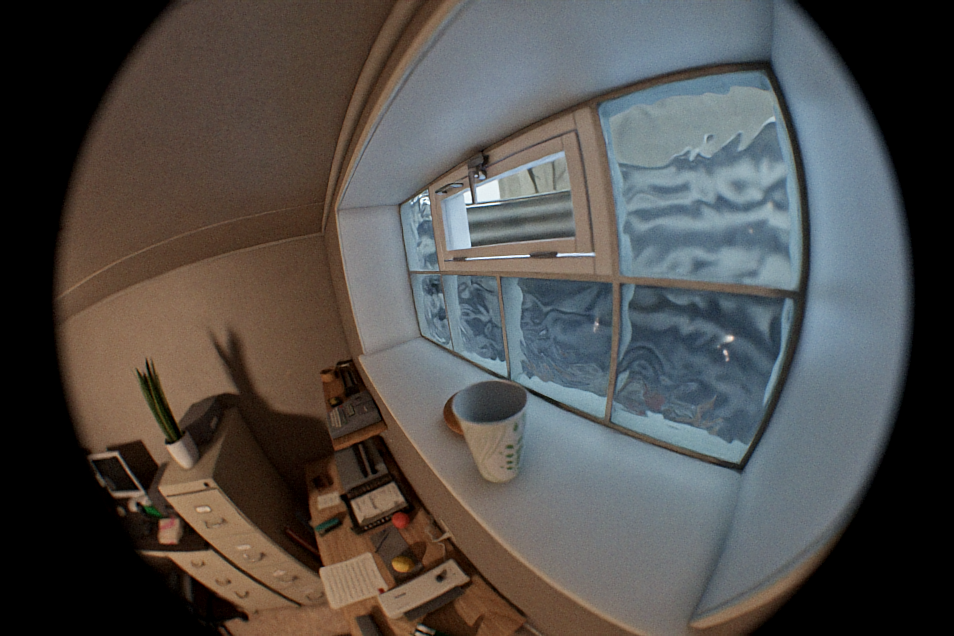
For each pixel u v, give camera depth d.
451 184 0.404
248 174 0.297
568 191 0.817
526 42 0.120
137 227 0.161
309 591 0.493
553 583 0.110
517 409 0.261
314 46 0.116
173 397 0.590
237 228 0.569
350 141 0.313
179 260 0.548
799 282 0.093
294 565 0.504
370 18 0.108
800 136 0.052
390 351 0.669
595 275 0.268
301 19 0.077
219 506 0.360
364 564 0.566
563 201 0.845
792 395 0.084
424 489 0.629
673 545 0.102
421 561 0.624
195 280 0.731
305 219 0.800
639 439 0.249
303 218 0.775
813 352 0.065
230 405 0.865
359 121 0.261
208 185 0.247
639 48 0.106
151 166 0.094
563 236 0.878
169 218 0.242
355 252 0.617
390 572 0.550
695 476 0.162
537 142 0.277
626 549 0.119
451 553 0.671
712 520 0.103
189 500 0.261
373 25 0.118
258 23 0.055
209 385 0.783
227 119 0.142
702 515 0.114
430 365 0.561
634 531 0.135
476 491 0.225
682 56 0.097
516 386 0.258
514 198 0.913
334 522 0.732
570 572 0.114
